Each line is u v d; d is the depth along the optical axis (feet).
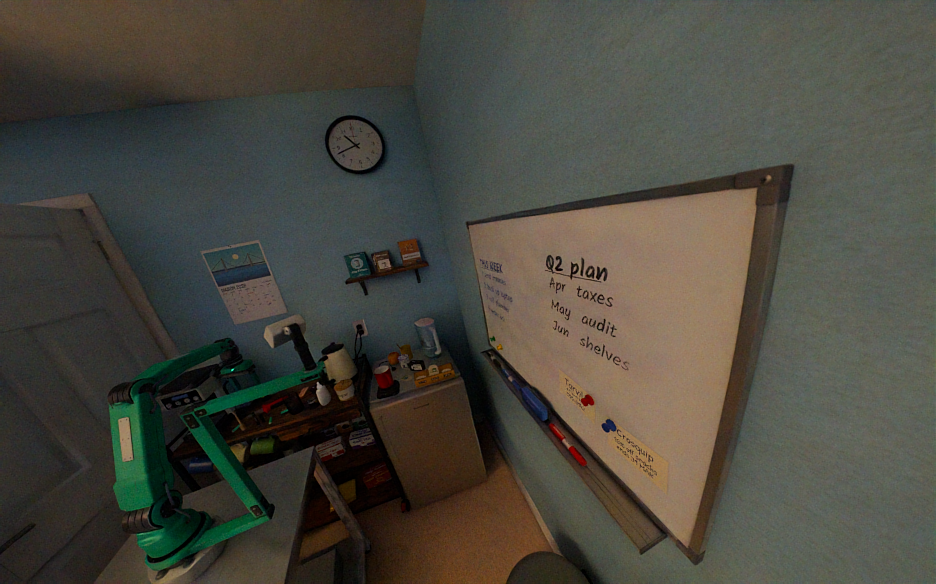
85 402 2.865
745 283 0.734
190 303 4.012
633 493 1.488
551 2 1.147
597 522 2.122
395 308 5.122
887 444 0.553
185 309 4.009
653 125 0.901
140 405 1.959
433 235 5.003
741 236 0.714
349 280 4.283
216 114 3.543
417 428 3.963
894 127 0.450
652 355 1.137
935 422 0.482
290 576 1.966
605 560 2.149
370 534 4.207
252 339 4.441
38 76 2.394
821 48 0.503
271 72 3.227
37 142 3.001
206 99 3.437
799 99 0.557
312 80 3.583
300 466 3.011
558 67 1.236
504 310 2.876
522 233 2.014
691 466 1.064
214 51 2.680
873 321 0.538
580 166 1.304
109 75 2.624
